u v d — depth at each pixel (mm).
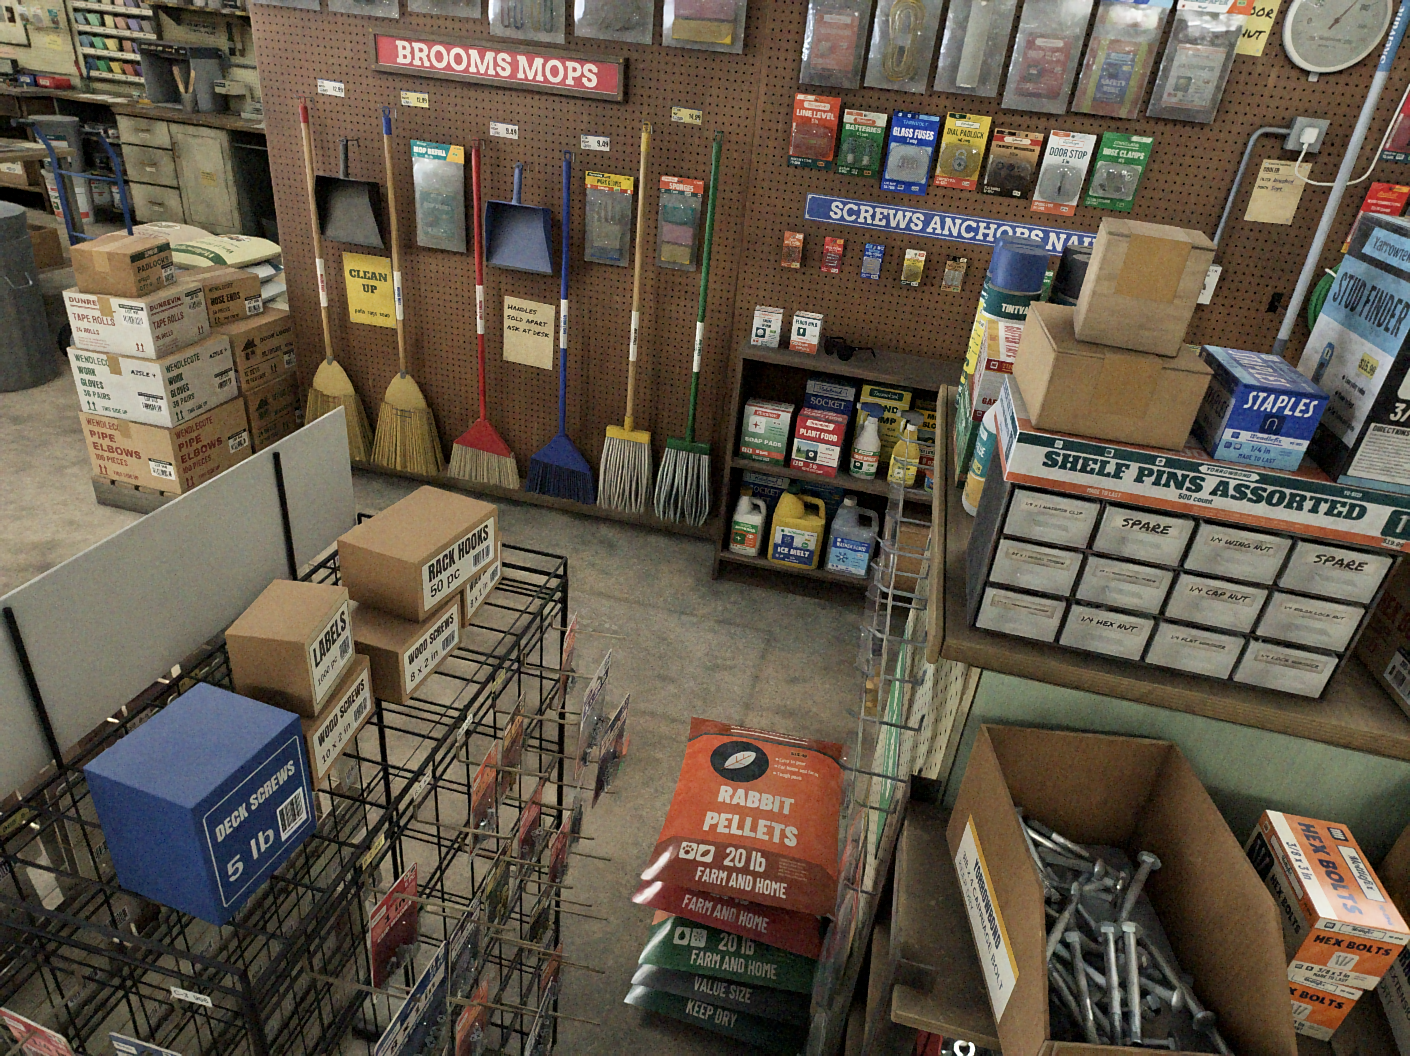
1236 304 2789
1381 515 759
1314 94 2505
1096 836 916
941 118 2743
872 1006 931
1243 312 2795
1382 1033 774
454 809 2285
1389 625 886
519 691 1114
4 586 2901
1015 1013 706
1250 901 721
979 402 1142
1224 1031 737
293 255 3460
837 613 3259
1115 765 869
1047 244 2833
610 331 3304
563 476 3535
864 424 3160
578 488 3545
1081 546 839
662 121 2931
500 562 1149
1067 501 816
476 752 2468
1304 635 806
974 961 795
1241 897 732
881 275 2993
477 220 3149
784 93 2811
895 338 3077
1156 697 855
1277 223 2666
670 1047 1807
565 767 2453
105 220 7180
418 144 3122
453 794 2328
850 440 3282
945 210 2858
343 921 1561
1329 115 2519
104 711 862
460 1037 985
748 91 2832
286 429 3799
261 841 719
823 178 2897
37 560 3045
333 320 3550
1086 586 853
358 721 893
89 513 3338
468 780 1005
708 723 1964
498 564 1143
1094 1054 647
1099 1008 758
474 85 3016
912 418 2979
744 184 2962
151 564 883
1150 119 2620
